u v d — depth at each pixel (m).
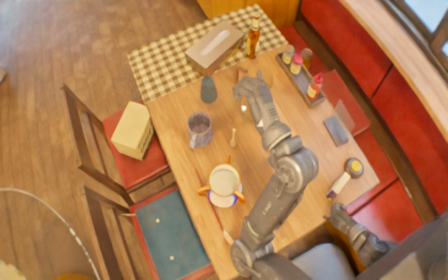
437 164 1.080
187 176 1.034
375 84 1.321
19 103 2.011
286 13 1.754
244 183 1.024
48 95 2.034
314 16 1.560
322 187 1.017
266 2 1.594
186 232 1.174
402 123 1.232
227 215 0.978
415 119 1.138
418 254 0.470
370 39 1.226
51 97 2.025
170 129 1.110
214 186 1.009
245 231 0.691
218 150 1.075
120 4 2.446
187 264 1.121
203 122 1.099
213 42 1.208
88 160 1.039
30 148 1.844
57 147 1.848
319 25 1.554
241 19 1.356
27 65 2.181
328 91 1.455
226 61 1.245
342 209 0.876
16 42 2.326
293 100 1.167
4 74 2.125
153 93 1.177
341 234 1.418
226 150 1.076
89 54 2.193
